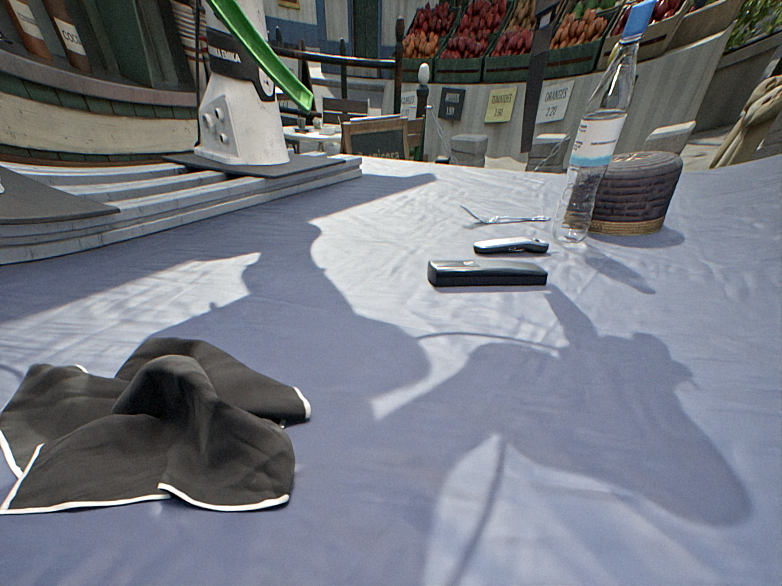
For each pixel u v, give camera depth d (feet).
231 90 3.577
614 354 1.827
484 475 1.288
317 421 1.455
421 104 13.096
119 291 2.221
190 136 7.672
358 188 4.044
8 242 2.400
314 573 1.040
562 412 1.517
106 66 7.317
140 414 1.304
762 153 12.746
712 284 2.445
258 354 1.757
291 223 3.145
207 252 2.663
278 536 1.116
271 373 1.658
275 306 2.086
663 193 3.036
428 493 1.233
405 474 1.286
